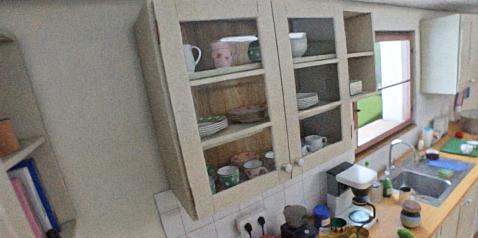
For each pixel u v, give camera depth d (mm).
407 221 1234
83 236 867
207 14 679
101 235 902
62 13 741
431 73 2077
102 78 840
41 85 740
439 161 1900
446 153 2016
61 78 769
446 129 2392
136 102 917
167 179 1023
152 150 974
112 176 903
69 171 818
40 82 737
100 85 840
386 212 1425
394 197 1556
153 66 705
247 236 1285
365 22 1276
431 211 1342
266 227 1347
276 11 800
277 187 1345
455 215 1505
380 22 1695
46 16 719
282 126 879
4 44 659
